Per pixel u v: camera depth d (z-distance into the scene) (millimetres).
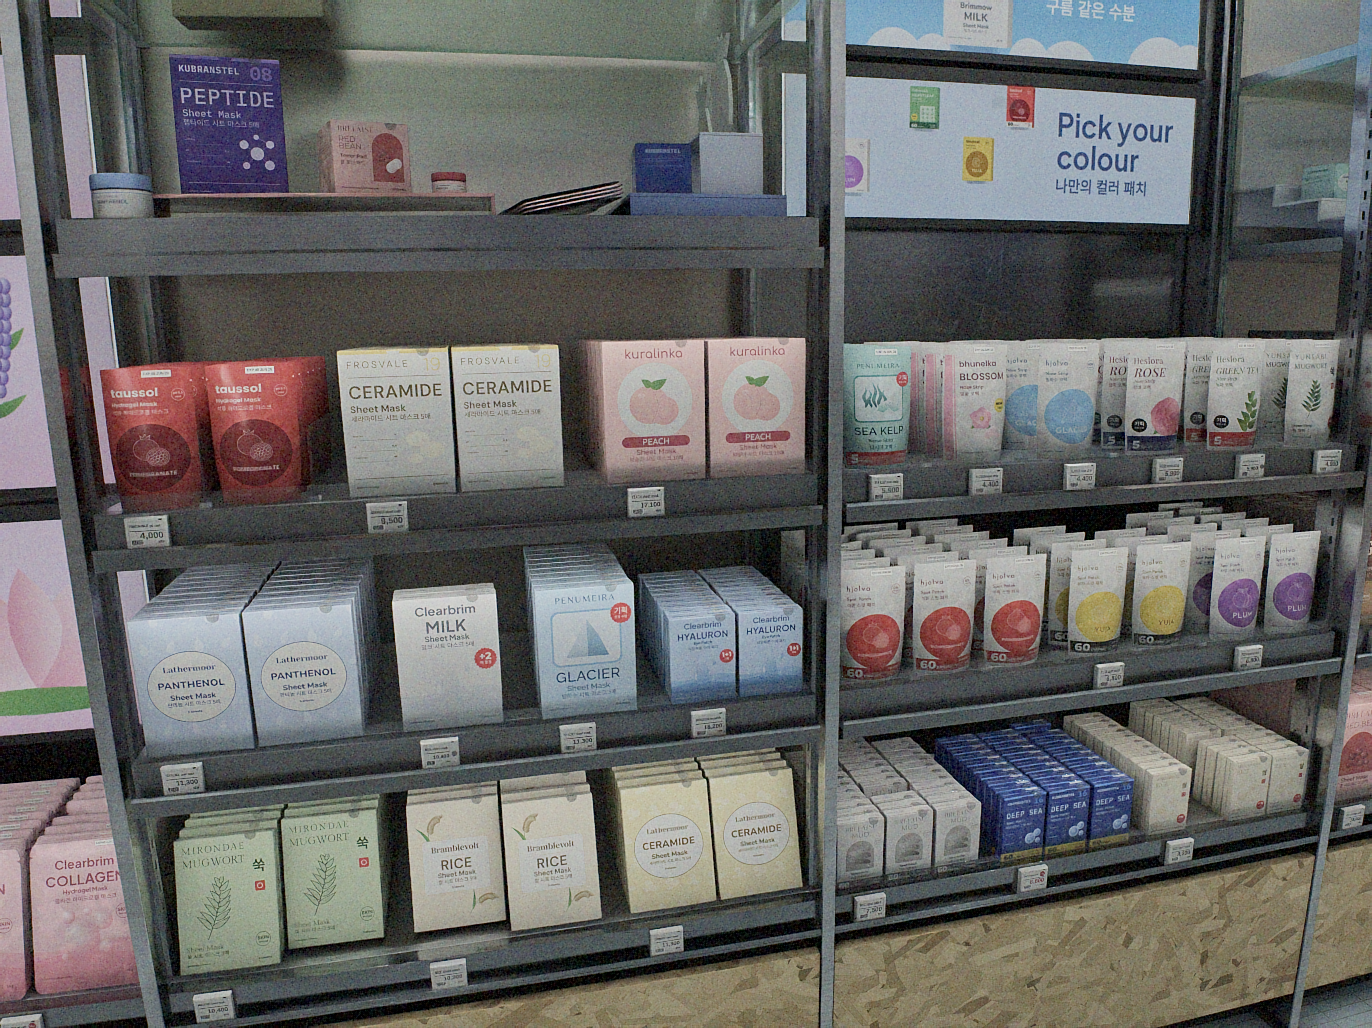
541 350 1147
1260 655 1459
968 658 1389
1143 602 1440
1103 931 1486
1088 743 1656
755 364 1209
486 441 1153
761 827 1385
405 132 1161
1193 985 1558
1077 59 1600
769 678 1300
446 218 1079
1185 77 1646
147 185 1030
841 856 1380
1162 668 1433
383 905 1301
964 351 1299
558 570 1299
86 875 1197
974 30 1549
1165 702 1771
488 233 1093
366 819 1296
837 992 1388
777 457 1239
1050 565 1514
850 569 1375
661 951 1312
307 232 1048
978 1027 1465
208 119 1137
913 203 1581
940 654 1361
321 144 1169
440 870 1308
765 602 1321
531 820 1317
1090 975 1498
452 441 1144
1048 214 1641
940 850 1418
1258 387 1416
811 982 1374
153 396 1070
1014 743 1618
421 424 1132
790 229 1173
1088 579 1410
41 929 1177
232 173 1159
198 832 1248
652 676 1381
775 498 1235
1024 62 1572
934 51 1534
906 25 1521
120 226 1003
